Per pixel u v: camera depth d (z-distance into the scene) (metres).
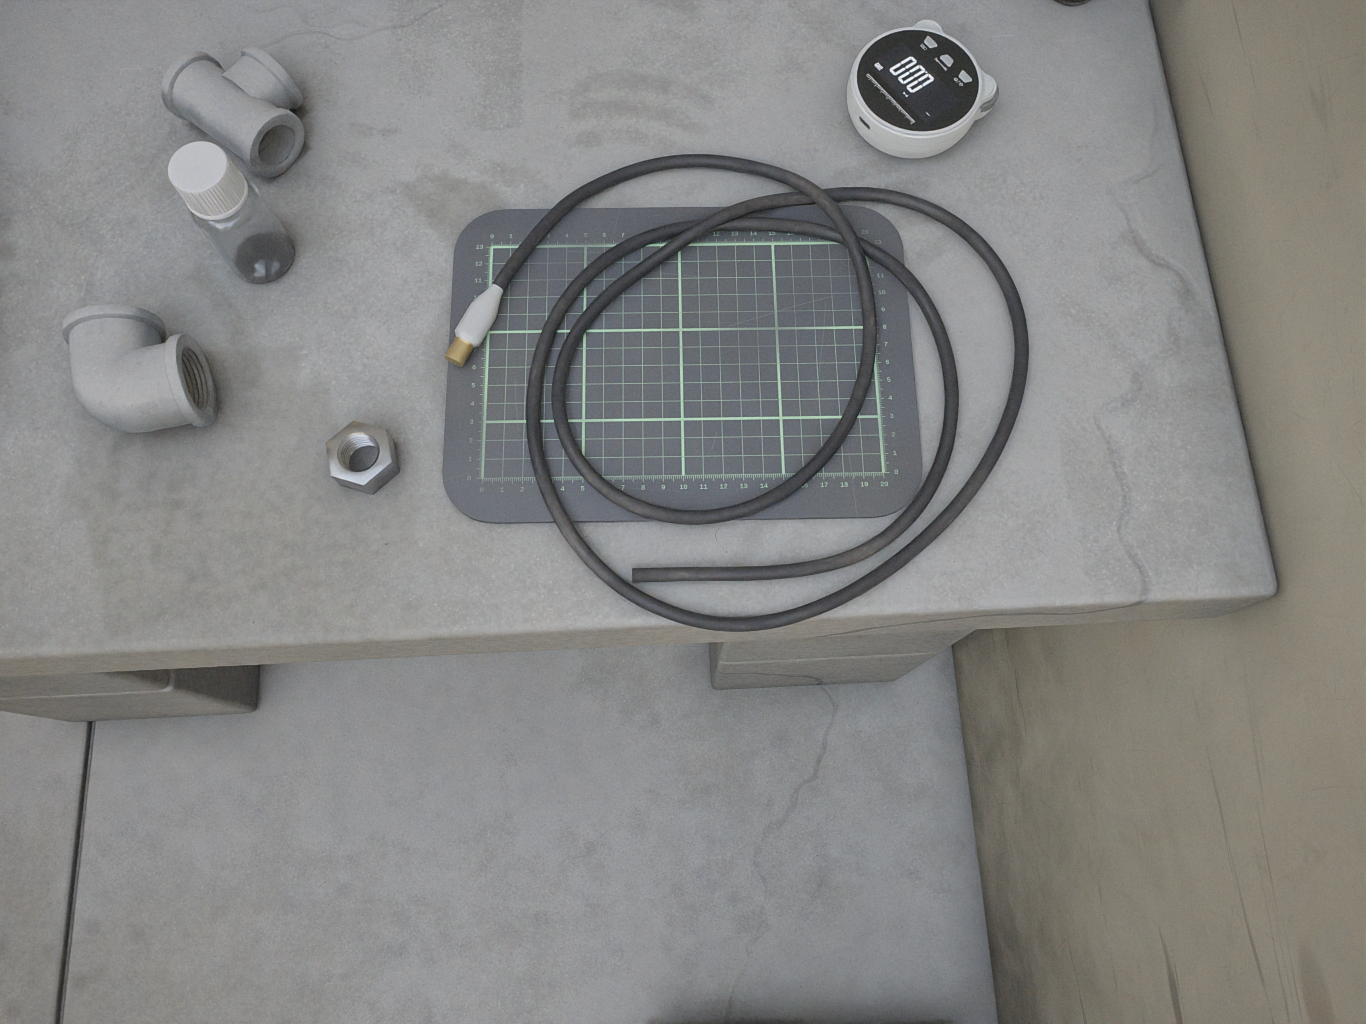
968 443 0.524
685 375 0.531
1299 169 0.480
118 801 1.066
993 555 0.508
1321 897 0.489
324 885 1.044
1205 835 0.594
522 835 1.059
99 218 0.559
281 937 1.030
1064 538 0.510
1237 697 0.554
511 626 0.497
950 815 1.067
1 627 0.494
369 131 0.576
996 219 0.562
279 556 0.505
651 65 0.590
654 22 0.598
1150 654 0.652
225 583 0.501
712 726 1.092
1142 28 0.599
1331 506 0.468
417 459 0.520
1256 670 0.534
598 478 0.507
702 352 0.535
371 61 0.589
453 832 1.060
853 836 1.061
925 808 1.069
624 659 1.112
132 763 1.078
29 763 1.077
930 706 1.099
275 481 0.516
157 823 1.060
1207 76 0.554
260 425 0.525
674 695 1.101
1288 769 0.510
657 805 1.069
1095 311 0.546
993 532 0.511
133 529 0.509
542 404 0.526
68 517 0.510
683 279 0.547
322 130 0.576
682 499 0.512
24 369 0.533
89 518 0.510
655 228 0.548
